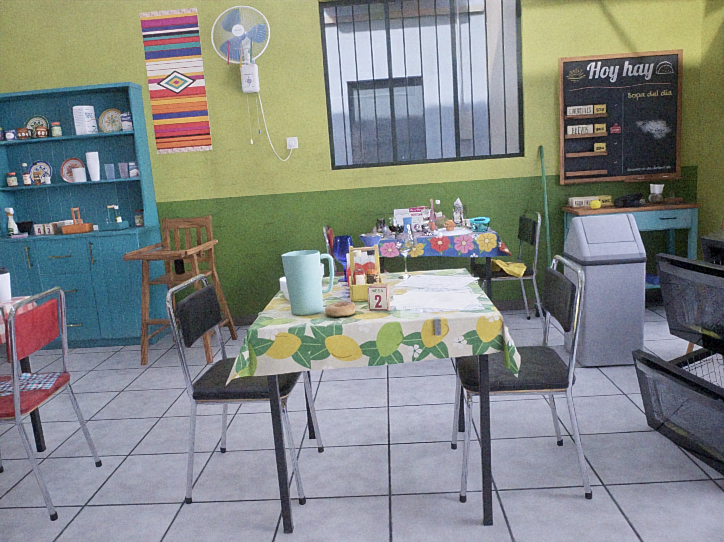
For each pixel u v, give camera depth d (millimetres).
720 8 3891
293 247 4572
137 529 2056
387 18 4276
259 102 4374
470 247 3616
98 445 2738
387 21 4280
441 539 1889
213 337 4424
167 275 4041
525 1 4162
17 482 2439
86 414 3117
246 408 3054
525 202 4432
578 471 2228
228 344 4216
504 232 4482
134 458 2587
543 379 2001
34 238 4190
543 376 2022
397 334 1785
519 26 4248
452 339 1779
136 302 4262
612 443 2418
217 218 4553
